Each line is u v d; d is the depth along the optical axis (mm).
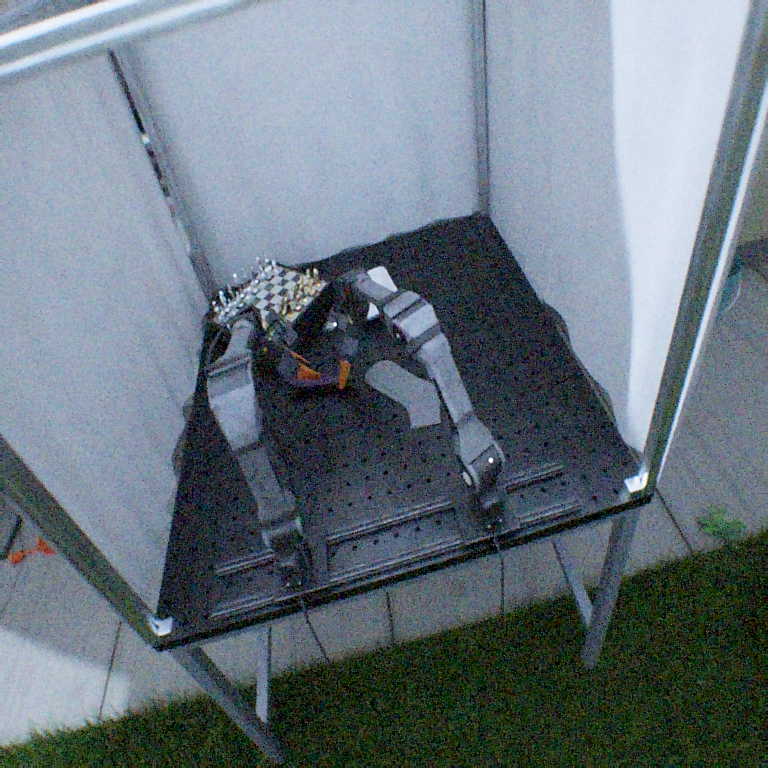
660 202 875
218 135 1644
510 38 1389
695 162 742
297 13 1487
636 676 1565
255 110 1613
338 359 1524
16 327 852
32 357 883
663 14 762
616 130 949
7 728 1840
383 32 1547
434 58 1622
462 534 1037
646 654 1600
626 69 879
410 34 1577
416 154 1790
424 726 1598
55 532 802
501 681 1640
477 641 1738
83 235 1104
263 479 882
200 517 1231
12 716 1868
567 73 1098
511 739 1528
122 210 1338
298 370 1224
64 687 1909
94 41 446
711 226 683
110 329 1172
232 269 1893
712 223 680
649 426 954
